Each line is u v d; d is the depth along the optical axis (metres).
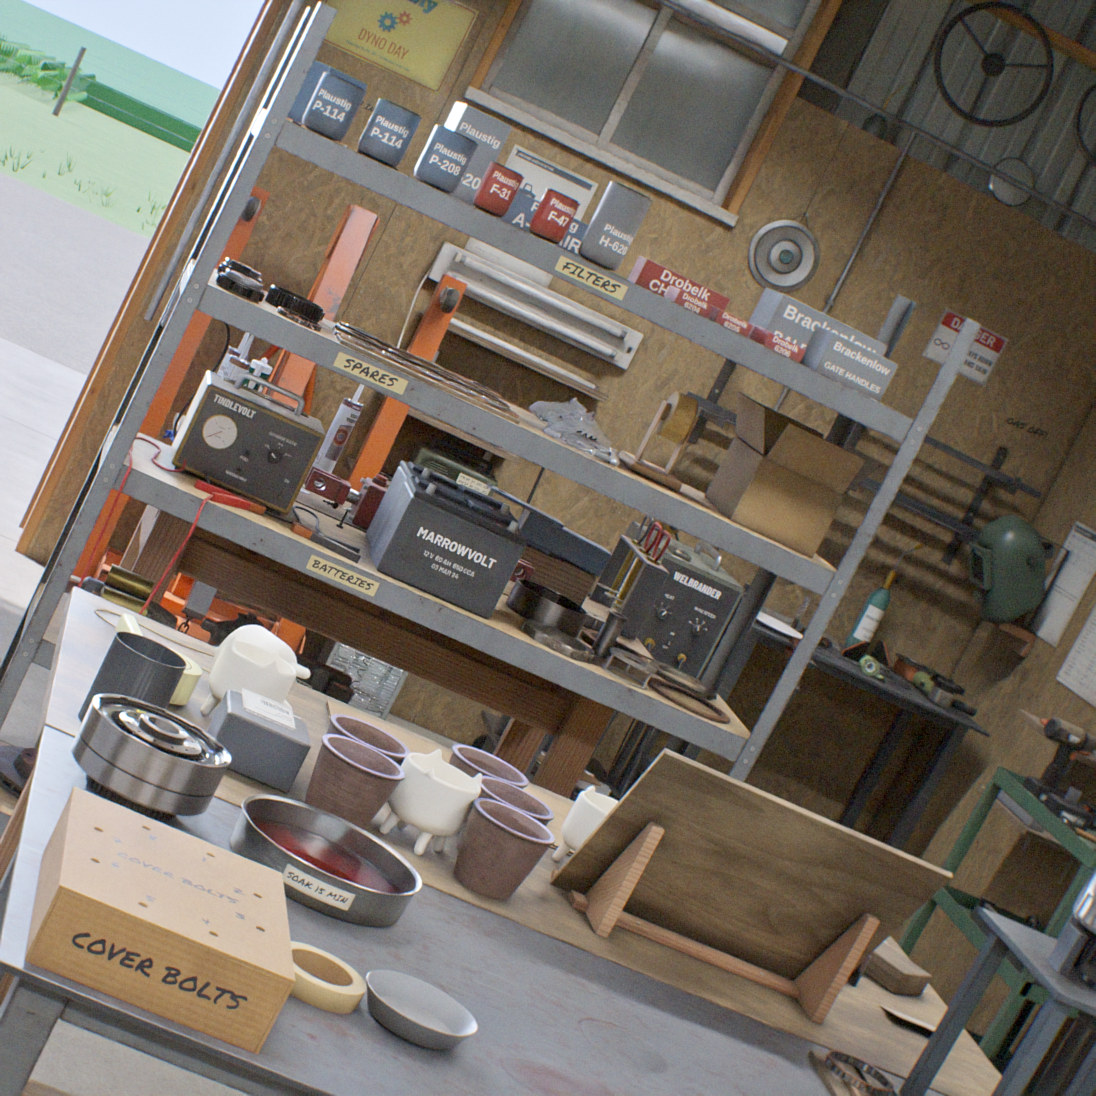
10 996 2.084
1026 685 7.020
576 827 3.191
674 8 7.007
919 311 7.294
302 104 4.597
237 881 2.275
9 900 2.184
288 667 3.165
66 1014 2.091
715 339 4.468
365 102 7.039
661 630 6.598
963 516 7.459
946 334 7.315
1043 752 6.721
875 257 7.245
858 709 7.592
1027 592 7.007
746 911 3.067
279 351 7.201
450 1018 2.381
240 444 4.638
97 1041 4.044
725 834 2.969
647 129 7.367
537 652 4.591
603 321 7.179
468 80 7.042
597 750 7.567
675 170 7.403
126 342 7.165
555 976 2.724
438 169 4.440
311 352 4.426
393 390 4.452
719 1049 2.730
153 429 6.743
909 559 7.483
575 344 7.218
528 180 7.120
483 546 4.587
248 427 4.631
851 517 7.438
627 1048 2.583
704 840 2.984
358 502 5.041
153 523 4.992
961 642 7.561
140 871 2.175
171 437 4.998
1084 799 6.358
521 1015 2.533
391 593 4.545
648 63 7.318
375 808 2.885
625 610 5.237
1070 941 2.687
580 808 3.196
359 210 6.829
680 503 4.539
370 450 6.816
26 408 9.868
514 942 2.782
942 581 7.508
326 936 2.498
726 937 3.111
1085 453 7.304
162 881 2.176
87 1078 3.879
